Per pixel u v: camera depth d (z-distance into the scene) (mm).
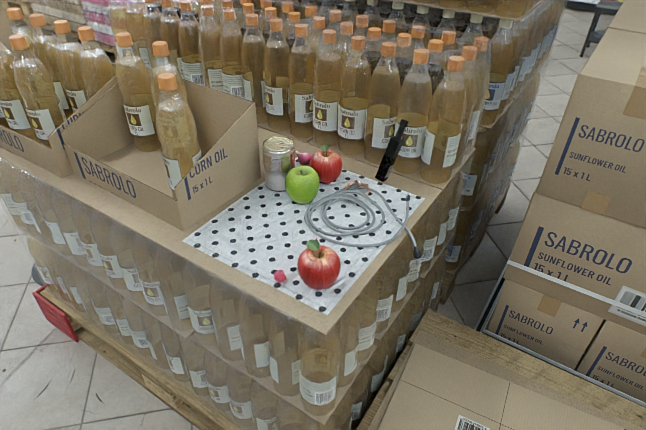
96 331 1528
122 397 1500
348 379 1022
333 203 1070
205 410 1316
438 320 1395
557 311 1273
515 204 2344
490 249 2076
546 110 3206
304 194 1031
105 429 1417
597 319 1218
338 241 956
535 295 1287
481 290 1881
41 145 1113
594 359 1289
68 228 1303
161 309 1207
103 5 3547
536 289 1278
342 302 837
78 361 1604
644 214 1016
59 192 1356
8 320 1741
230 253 935
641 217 1023
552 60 3983
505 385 1212
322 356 976
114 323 1480
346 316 1088
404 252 1261
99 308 1432
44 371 1572
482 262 2009
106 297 1362
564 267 1194
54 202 1432
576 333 1277
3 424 1427
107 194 1092
